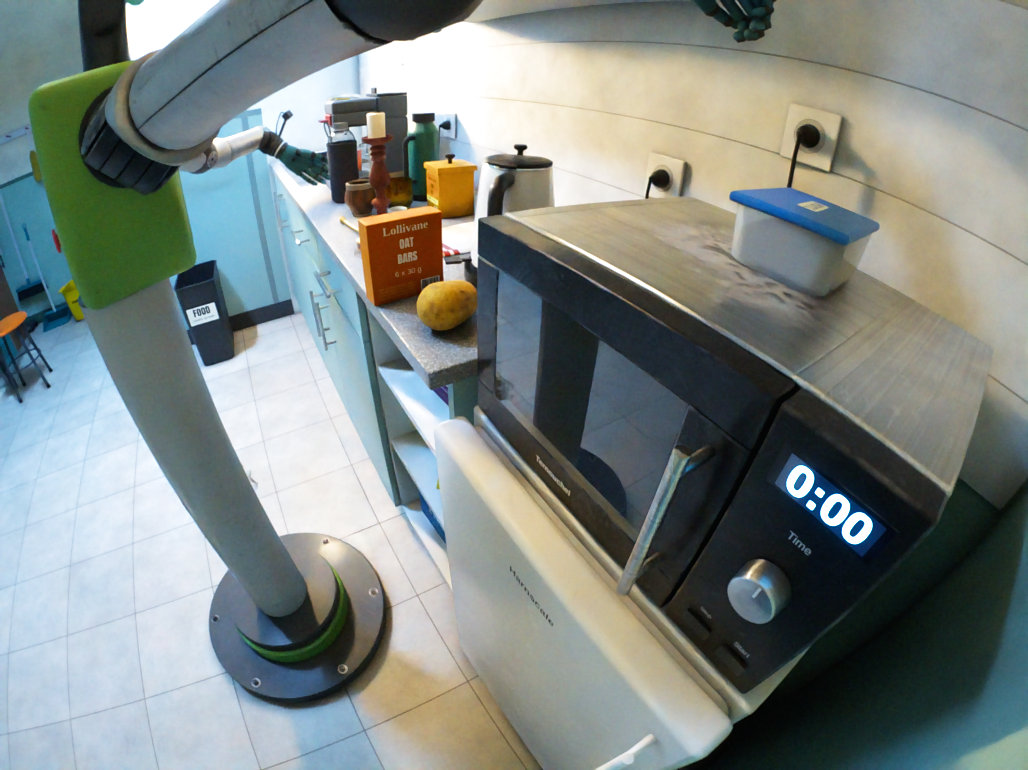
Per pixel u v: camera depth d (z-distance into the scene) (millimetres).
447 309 628
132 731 749
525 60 955
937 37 299
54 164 299
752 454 264
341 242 978
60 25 1495
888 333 310
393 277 719
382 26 177
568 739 570
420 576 1294
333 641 1056
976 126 311
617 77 761
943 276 418
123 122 244
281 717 899
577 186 973
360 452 1688
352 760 843
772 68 512
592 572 441
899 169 422
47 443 1521
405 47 1453
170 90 221
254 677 935
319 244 1200
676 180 737
